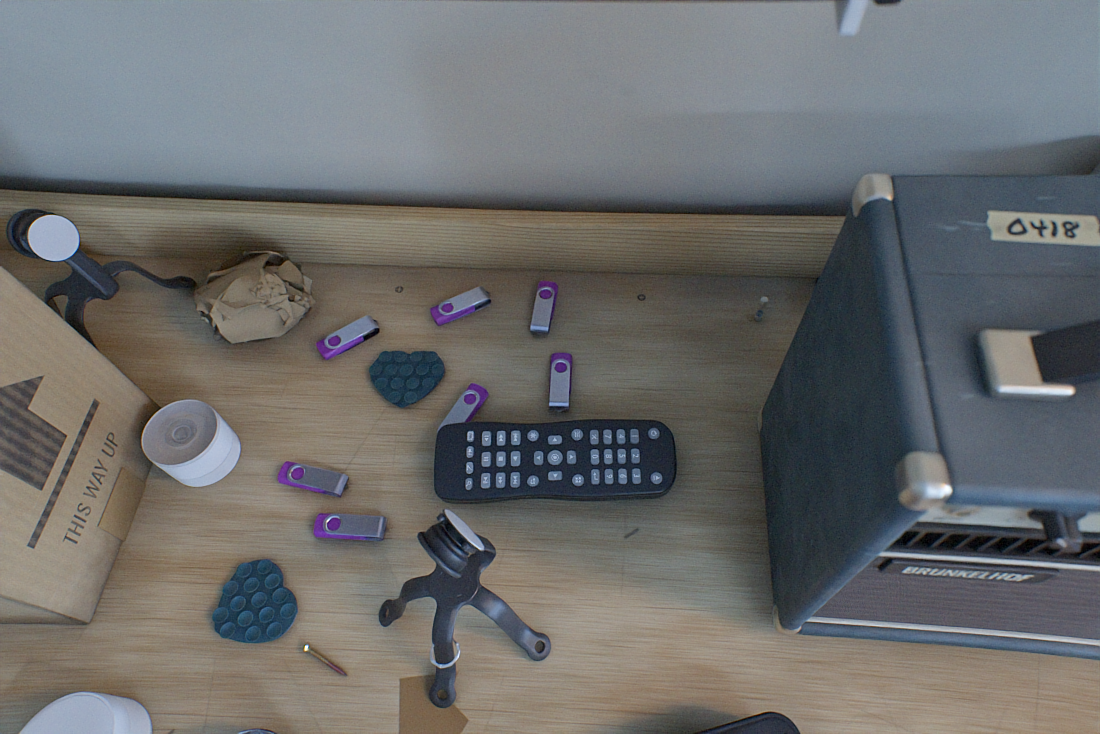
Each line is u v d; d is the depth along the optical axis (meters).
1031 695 0.565
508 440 0.636
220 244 0.756
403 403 0.687
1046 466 0.330
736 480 0.648
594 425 0.638
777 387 0.589
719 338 0.717
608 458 0.627
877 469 0.371
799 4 0.544
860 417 0.397
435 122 0.653
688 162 0.675
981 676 0.571
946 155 0.655
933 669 0.574
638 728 0.559
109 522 0.619
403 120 0.654
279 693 0.579
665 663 0.580
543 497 0.630
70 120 0.683
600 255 0.733
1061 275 0.377
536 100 0.627
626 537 0.626
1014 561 0.417
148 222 0.734
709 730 0.508
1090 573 0.431
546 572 0.615
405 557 0.625
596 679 0.576
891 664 0.576
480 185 0.715
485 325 0.732
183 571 0.626
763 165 0.674
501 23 0.569
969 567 0.430
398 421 0.685
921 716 0.559
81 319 0.671
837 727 0.557
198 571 0.625
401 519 0.640
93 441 0.596
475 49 0.589
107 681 0.588
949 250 0.386
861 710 0.562
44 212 0.626
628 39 0.574
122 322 0.745
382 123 0.658
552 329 0.727
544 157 0.680
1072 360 0.337
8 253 0.789
